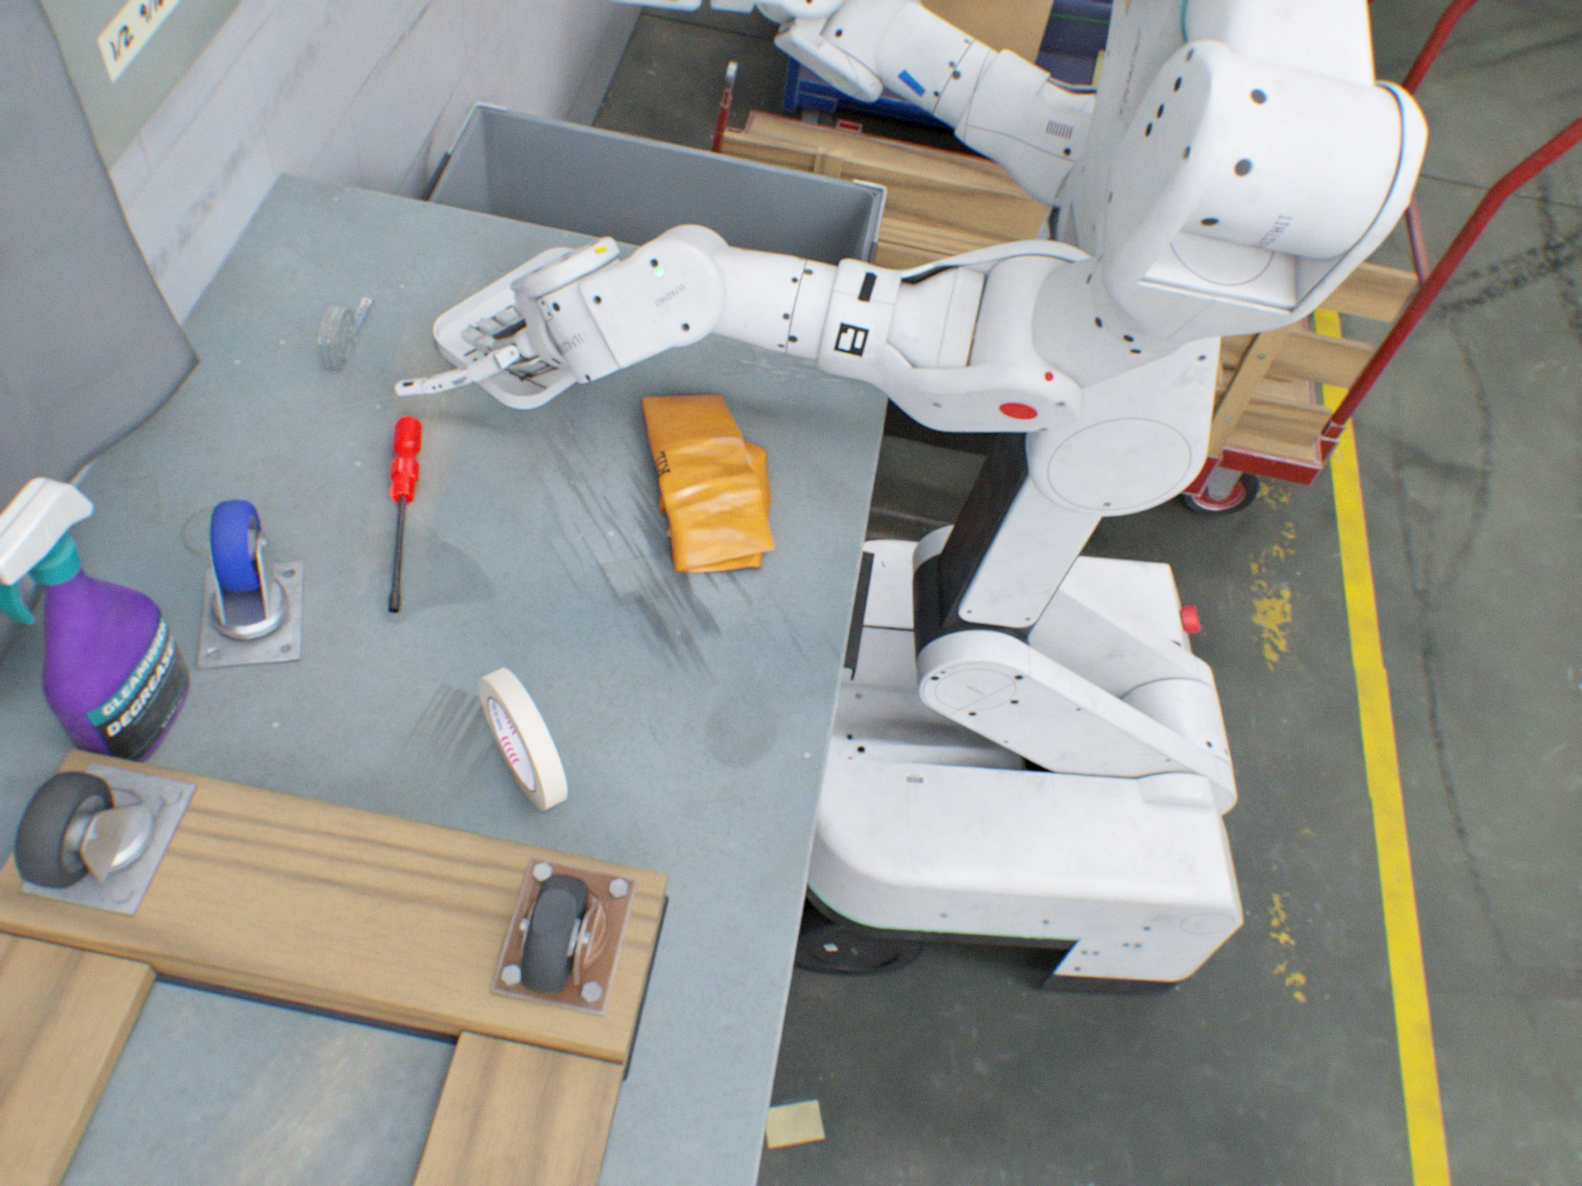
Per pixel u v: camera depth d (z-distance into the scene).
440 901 0.936
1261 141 0.730
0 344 0.932
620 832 1.039
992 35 2.774
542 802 0.997
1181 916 1.632
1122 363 0.937
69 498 0.856
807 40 1.193
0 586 0.830
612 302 1.022
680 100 3.029
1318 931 1.999
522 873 0.956
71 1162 0.858
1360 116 0.741
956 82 1.201
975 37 2.783
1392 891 2.053
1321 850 2.081
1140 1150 1.778
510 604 1.152
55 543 0.855
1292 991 1.937
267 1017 0.926
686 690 1.122
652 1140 0.909
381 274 1.371
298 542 1.163
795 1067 1.788
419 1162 0.883
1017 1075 1.817
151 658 0.980
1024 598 1.442
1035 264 0.992
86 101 1.041
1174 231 0.767
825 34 1.214
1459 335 2.868
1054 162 1.184
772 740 1.104
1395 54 3.527
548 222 1.993
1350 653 2.319
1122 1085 1.827
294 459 1.216
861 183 1.875
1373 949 1.992
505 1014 0.896
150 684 0.989
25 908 0.899
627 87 3.034
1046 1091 1.809
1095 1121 1.794
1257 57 0.748
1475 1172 1.815
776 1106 1.755
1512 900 2.070
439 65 1.878
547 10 2.382
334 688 1.083
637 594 1.174
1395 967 1.979
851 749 1.838
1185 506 2.477
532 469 1.243
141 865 0.921
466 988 0.903
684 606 1.172
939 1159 1.741
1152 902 1.601
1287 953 1.972
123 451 1.198
